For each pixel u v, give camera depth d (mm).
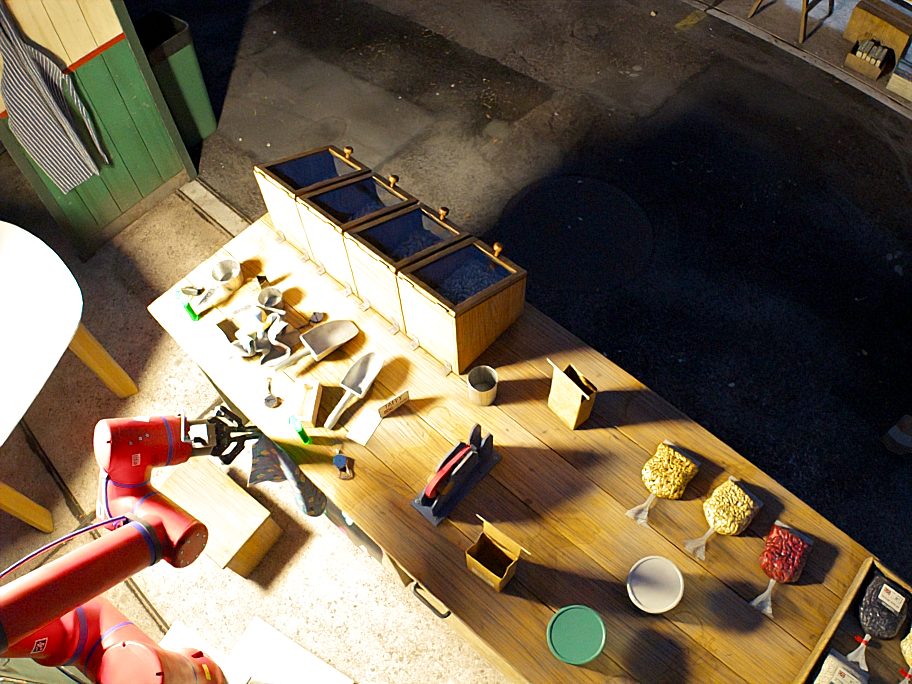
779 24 3871
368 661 2021
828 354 2557
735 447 2364
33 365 1783
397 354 1614
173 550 1084
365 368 1570
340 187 1630
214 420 1278
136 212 3044
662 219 2953
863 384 2478
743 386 2495
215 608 2113
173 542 1086
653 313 2685
